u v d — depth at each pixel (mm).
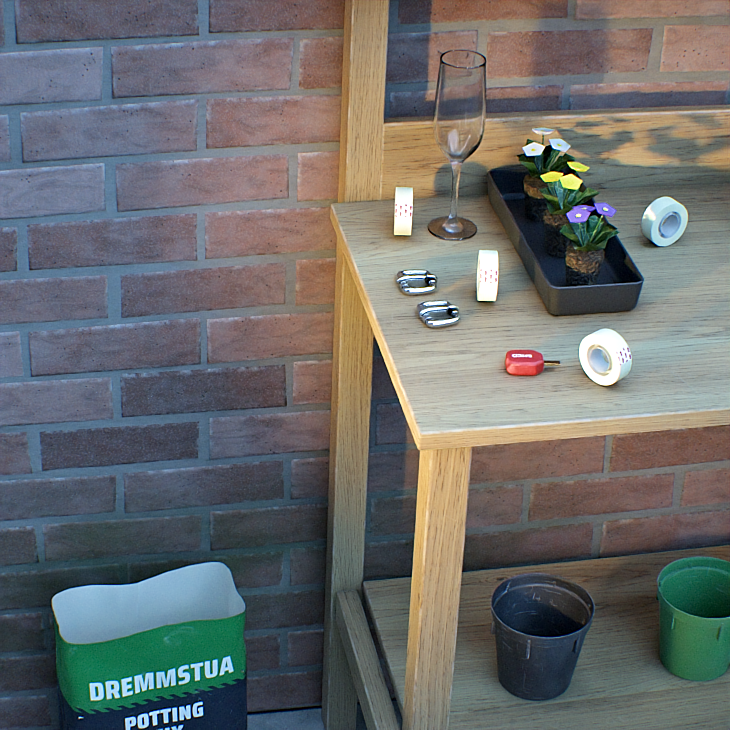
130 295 2414
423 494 1998
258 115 2315
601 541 2771
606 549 2778
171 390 2497
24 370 2443
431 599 2054
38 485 2537
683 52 2377
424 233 2262
